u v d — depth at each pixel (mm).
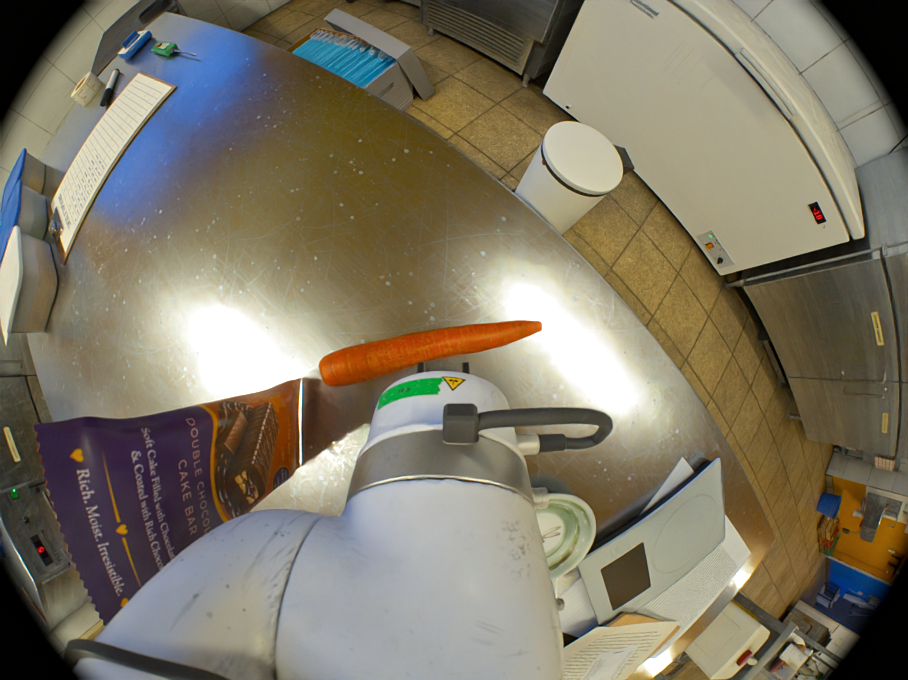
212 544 53
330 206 228
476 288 235
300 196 226
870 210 323
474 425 96
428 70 1127
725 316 1206
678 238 1193
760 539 260
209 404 112
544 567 73
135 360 207
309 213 227
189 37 214
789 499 1262
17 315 137
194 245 217
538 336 238
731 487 253
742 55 338
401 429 106
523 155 1142
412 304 231
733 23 314
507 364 235
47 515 295
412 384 146
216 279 219
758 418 1219
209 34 218
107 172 200
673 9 385
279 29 1073
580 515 221
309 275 226
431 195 235
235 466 119
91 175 195
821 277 582
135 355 208
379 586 57
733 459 253
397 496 82
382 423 132
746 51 317
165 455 73
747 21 343
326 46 831
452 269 234
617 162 712
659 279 1173
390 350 205
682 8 365
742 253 938
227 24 915
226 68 221
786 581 1291
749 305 1228
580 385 239
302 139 228
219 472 106
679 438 246
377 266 230
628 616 214
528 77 1089
